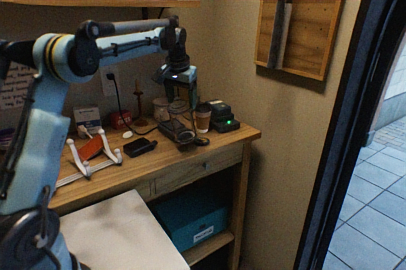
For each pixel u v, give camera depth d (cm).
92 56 37.4
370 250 155.6
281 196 111.6
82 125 95.6
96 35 35.9
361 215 180.7
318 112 87.9
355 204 190.3
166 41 56.2
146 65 110.0
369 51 78.4
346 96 80.4
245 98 115.2
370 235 165.5
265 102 106.1
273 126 105.6
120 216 66.1
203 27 119.6
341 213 181.9
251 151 120.4
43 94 36.9
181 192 151.3
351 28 73.4
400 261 152.0
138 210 68.0
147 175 78.3
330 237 115.6
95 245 58.2
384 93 246.7
